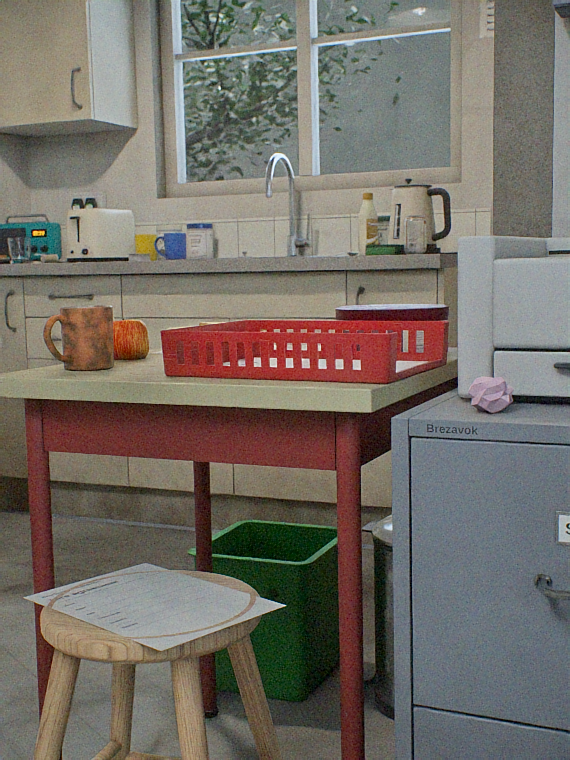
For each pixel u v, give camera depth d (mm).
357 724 1365
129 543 3345
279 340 1362
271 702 2117
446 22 3534
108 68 3793
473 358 1337
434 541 1225
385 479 3106
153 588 1435
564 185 1718
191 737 1258
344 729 1370
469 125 3461
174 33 3966
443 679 1240
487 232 3470
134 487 3563
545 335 1294
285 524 2358
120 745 1545
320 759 1873
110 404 1475
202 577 1482
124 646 1238
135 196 4027
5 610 2723
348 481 1326
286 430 1364
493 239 1312
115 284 3424
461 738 1239
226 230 3874
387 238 3476
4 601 2796
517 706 1206
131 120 3940
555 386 1283
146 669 2304
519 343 1309
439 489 1215
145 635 1255
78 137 4104
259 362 1559
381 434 1438
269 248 3809
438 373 1529
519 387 1303
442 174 3583
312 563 2097
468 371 1342
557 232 1731
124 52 3885
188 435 1428
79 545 3336
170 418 1437
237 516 3407
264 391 1321
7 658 2390
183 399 1372
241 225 3846
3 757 1912
